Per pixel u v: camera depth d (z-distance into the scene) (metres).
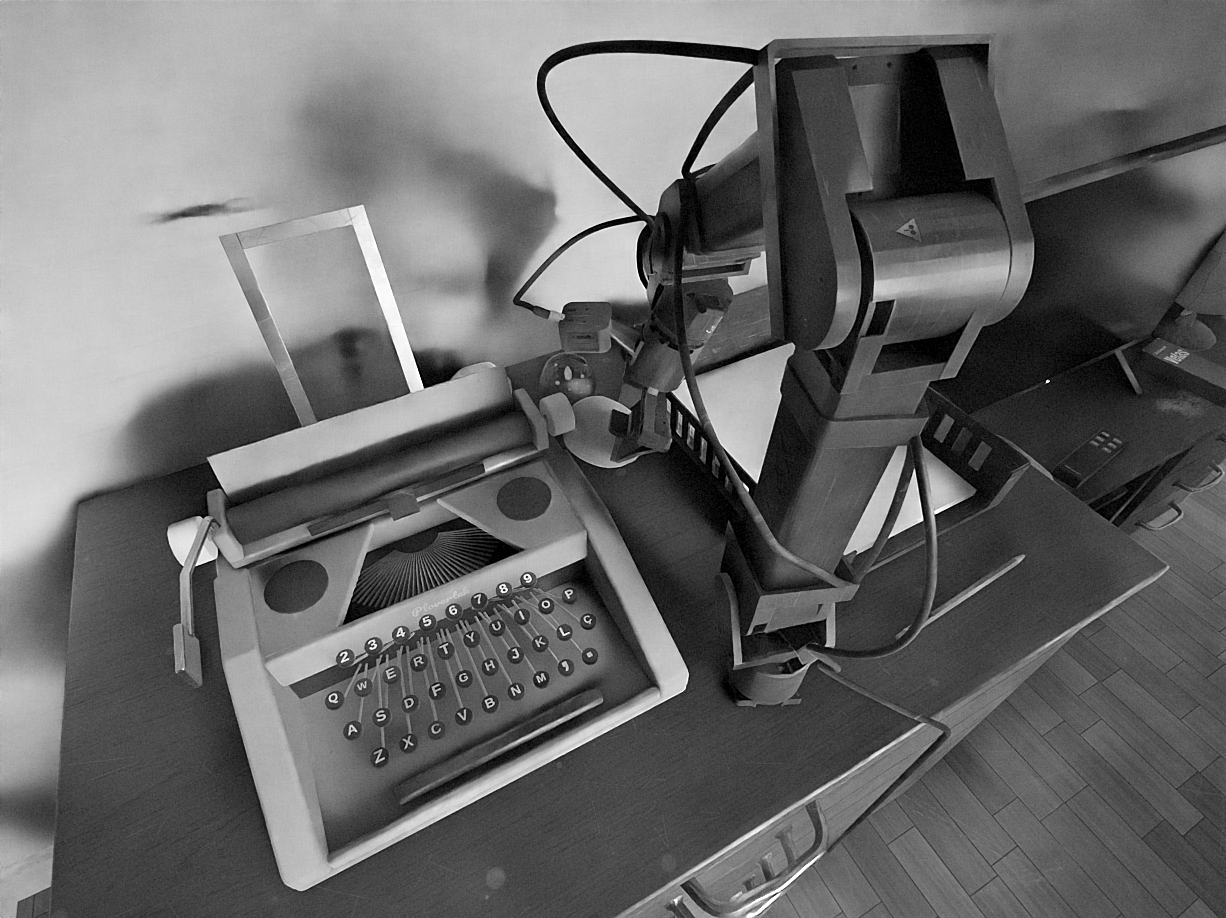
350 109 0.578
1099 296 1.037
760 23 0.705
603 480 0.689
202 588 0.603
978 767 1.234
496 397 0.586
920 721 0.504
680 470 0.698
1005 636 0.554
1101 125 1.117
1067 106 1.041
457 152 0.646
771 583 0.415
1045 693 1.332
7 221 0.516
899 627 0.562
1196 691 1.328
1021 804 1.187
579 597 0.564
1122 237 0.941
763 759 0.487
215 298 0.629
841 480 0.339
